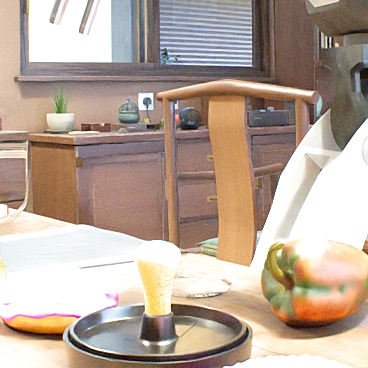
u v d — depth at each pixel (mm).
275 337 582
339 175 1009
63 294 589
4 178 2721
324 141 1160
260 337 583
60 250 917
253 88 2039
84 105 3588
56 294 588
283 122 3967
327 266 578
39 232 1035
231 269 815
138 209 3340
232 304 678
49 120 3324
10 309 589
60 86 3498
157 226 3414
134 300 695
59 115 3304
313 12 1106
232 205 2207
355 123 1062
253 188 2135
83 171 3142
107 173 3223
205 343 509
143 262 501
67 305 581
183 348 499
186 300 693
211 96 2191
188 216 3513
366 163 1017
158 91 3854
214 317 560
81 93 3572
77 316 584
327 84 4637
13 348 558
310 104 4170
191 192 3512
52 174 3281
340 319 602
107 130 3434
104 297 607
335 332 590
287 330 599
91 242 966
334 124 1125
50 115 3316
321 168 1132
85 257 876
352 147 1011
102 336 525
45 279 649
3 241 971
